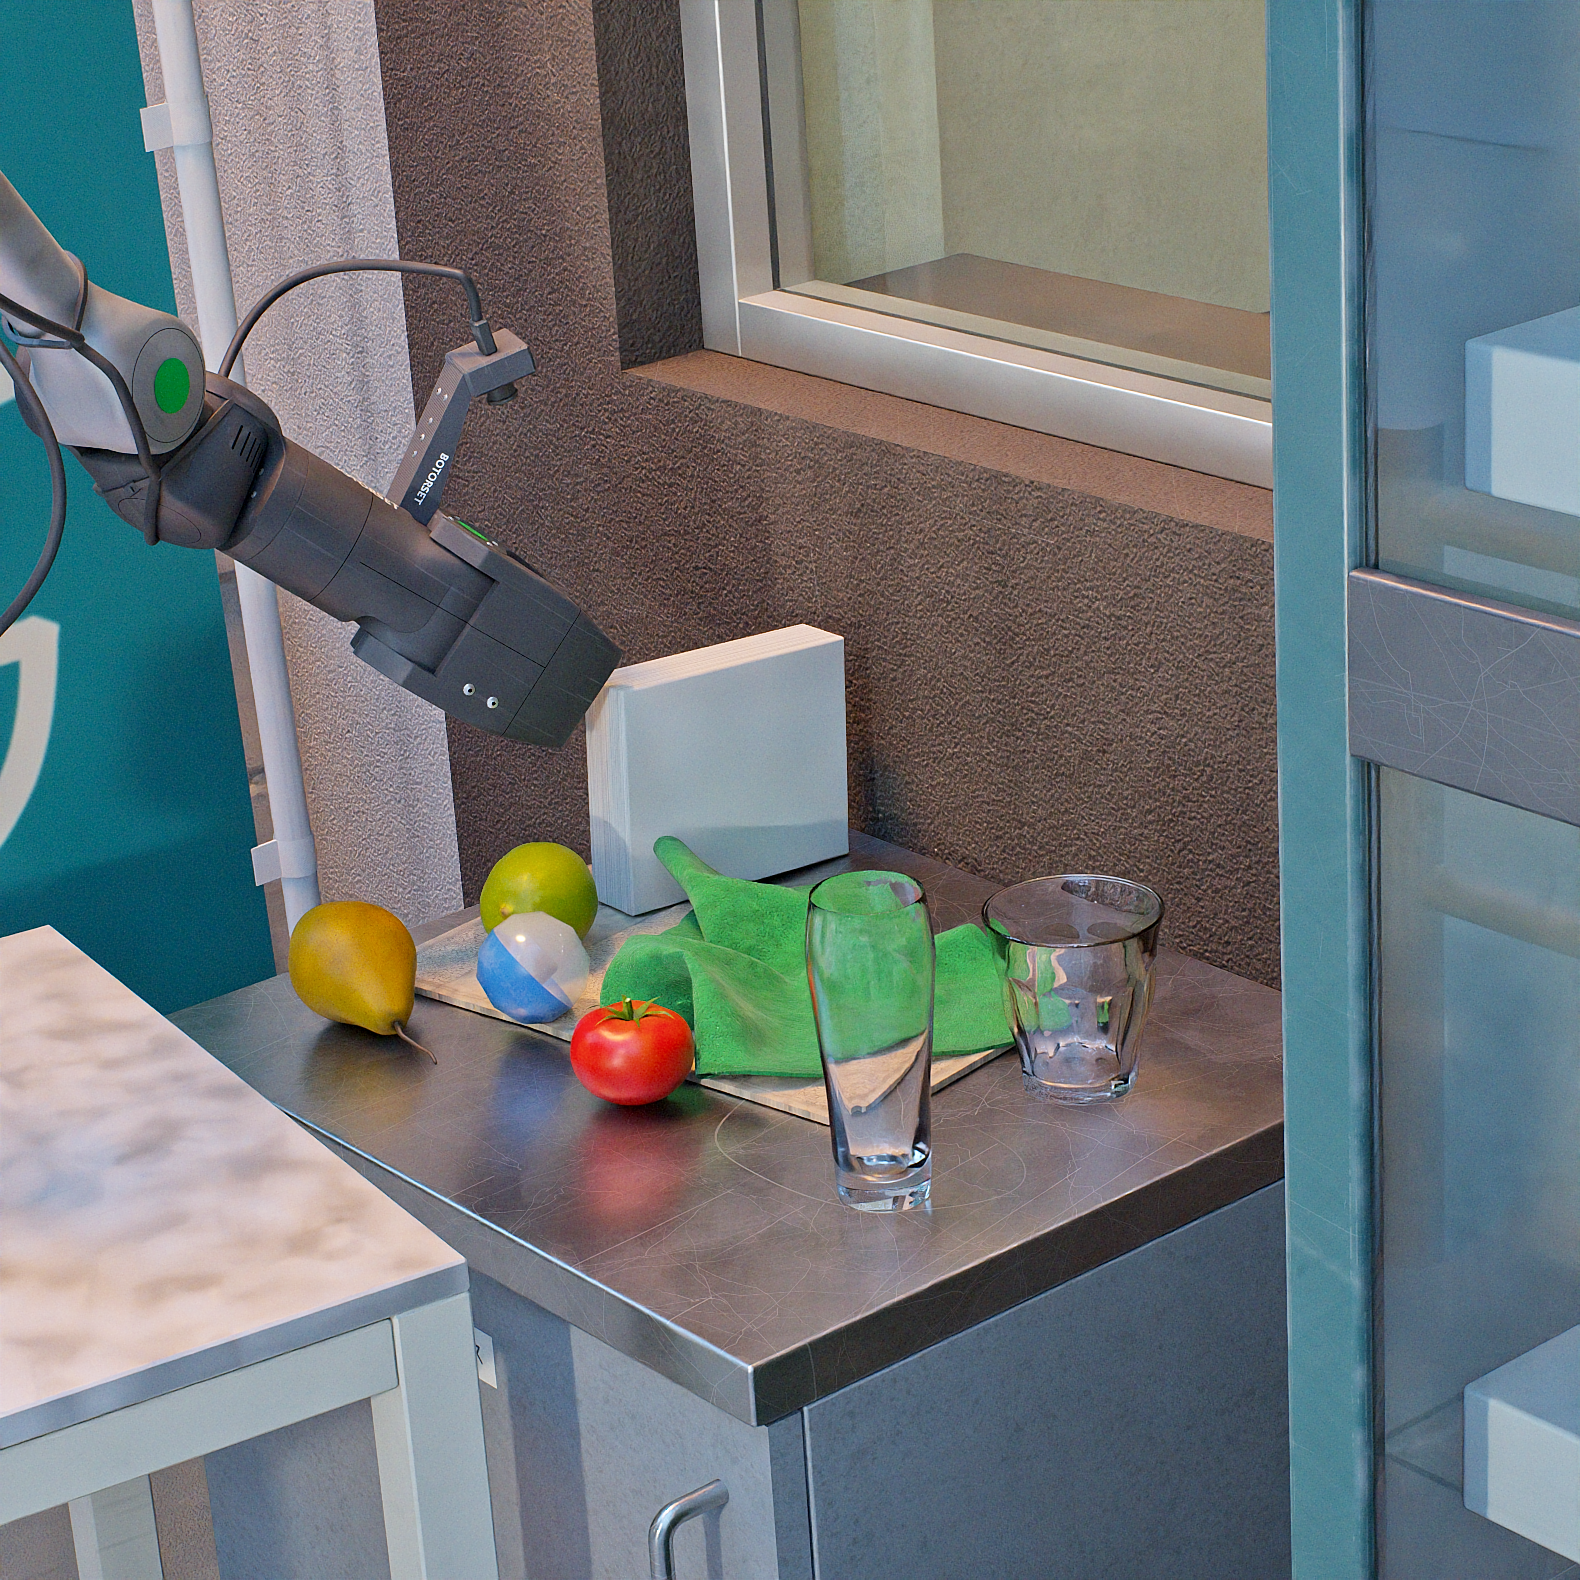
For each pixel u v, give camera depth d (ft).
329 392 8.103
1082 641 6.446
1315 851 3.297
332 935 6.277
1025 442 6.640
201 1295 5.315
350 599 6.270
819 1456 5.358
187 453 6.039
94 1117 5.873
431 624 6.324
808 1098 5.971
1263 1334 5.924
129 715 7.326
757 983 6.299
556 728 6.490
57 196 6.969
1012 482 6.472
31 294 5.732
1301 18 3.045
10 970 6.430
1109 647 6.397
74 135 6.960
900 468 6.694
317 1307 5.264
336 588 6.252
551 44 7.146
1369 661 3.165
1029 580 6.508
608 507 7.419
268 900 8.735
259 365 8.296
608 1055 5.926
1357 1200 3.382
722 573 7.189
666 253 7.264
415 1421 5.399
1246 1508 6.001
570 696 6.473
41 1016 6.243
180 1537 9.014
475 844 8.149
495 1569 5.547
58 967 6.429
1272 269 3.147
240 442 6.122
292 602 8.469
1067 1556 5.753
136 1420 5.163
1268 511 6.182
